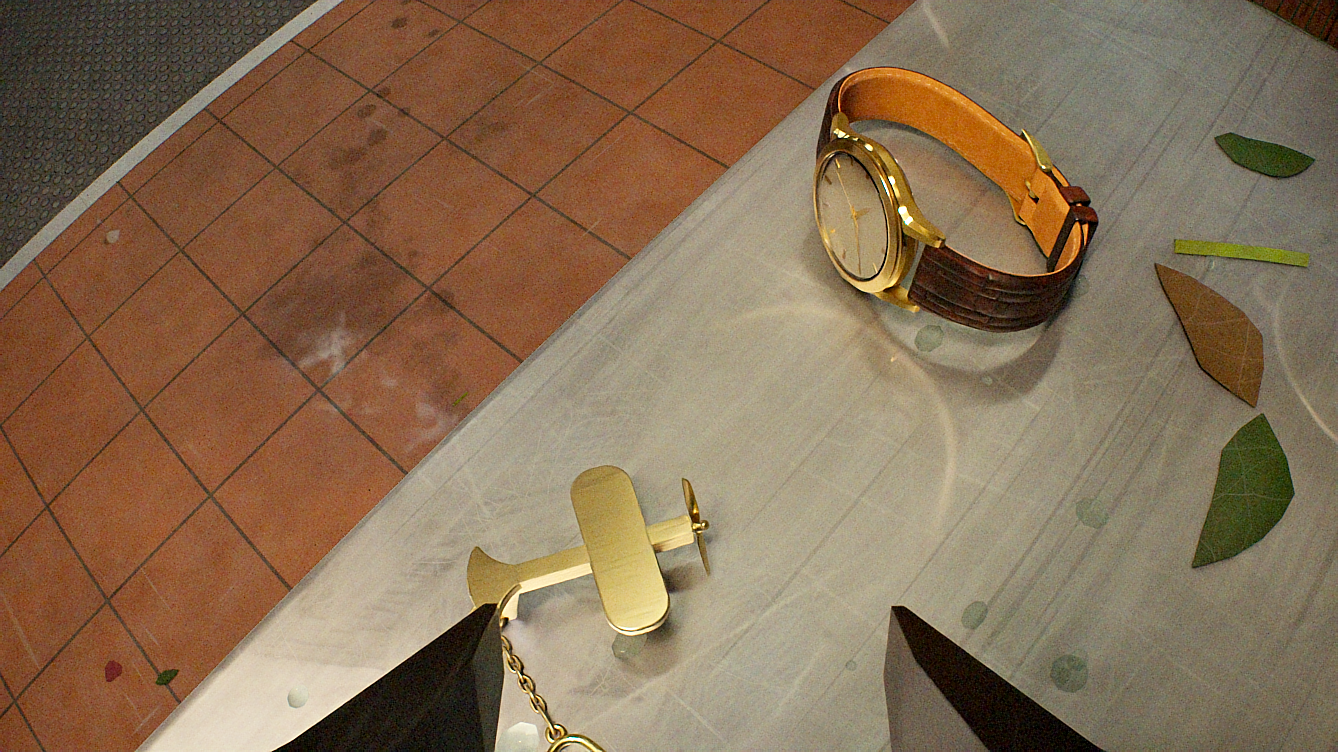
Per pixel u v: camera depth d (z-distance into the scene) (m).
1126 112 0.307
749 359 0.270
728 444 0.258
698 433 0.260
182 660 1.142
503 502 0.255
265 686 0.233
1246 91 0.309
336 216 1.500
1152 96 0.310
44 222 1.585
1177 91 0.311
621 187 1.472
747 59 1.594
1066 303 0.271
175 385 1.363
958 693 0.098
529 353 1.335
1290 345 0.257
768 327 0.275
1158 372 0.257
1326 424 0.243
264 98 1.674
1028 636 0.224
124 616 1.178
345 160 1.563
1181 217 0.283
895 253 0.249
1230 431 0.245
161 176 1.602
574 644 0.234
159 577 1.204
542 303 1.375
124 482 1.285
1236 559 0.227
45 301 1.483
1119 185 0.291
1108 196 0.289
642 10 1.684
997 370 0.262
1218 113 0.305
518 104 1.587
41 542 1.244
